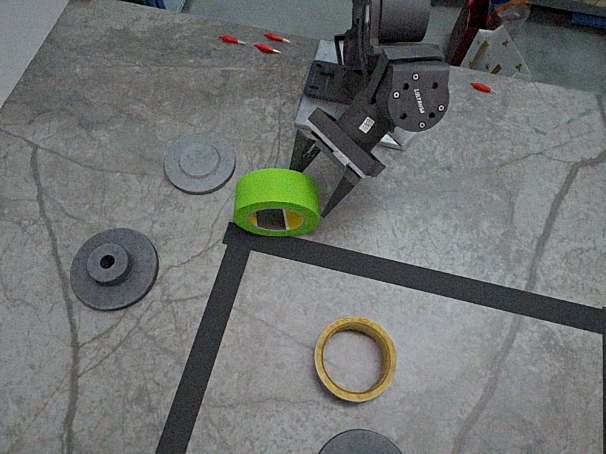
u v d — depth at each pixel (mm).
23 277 635
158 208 678
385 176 702
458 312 617
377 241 658
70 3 847
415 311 617
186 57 796
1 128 735
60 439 553
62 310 616
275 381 581
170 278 635
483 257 649
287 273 638
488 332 606
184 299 623
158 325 609
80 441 552
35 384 578
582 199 687
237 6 2042
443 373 585
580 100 761
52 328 607
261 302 622
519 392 576
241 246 654
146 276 621
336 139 512
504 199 686
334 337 603
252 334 604
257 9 2035
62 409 567
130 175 701
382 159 714
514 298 625
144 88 768
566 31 1988
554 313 617
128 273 617
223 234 662
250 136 730
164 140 727
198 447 550
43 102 756
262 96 762
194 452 548
